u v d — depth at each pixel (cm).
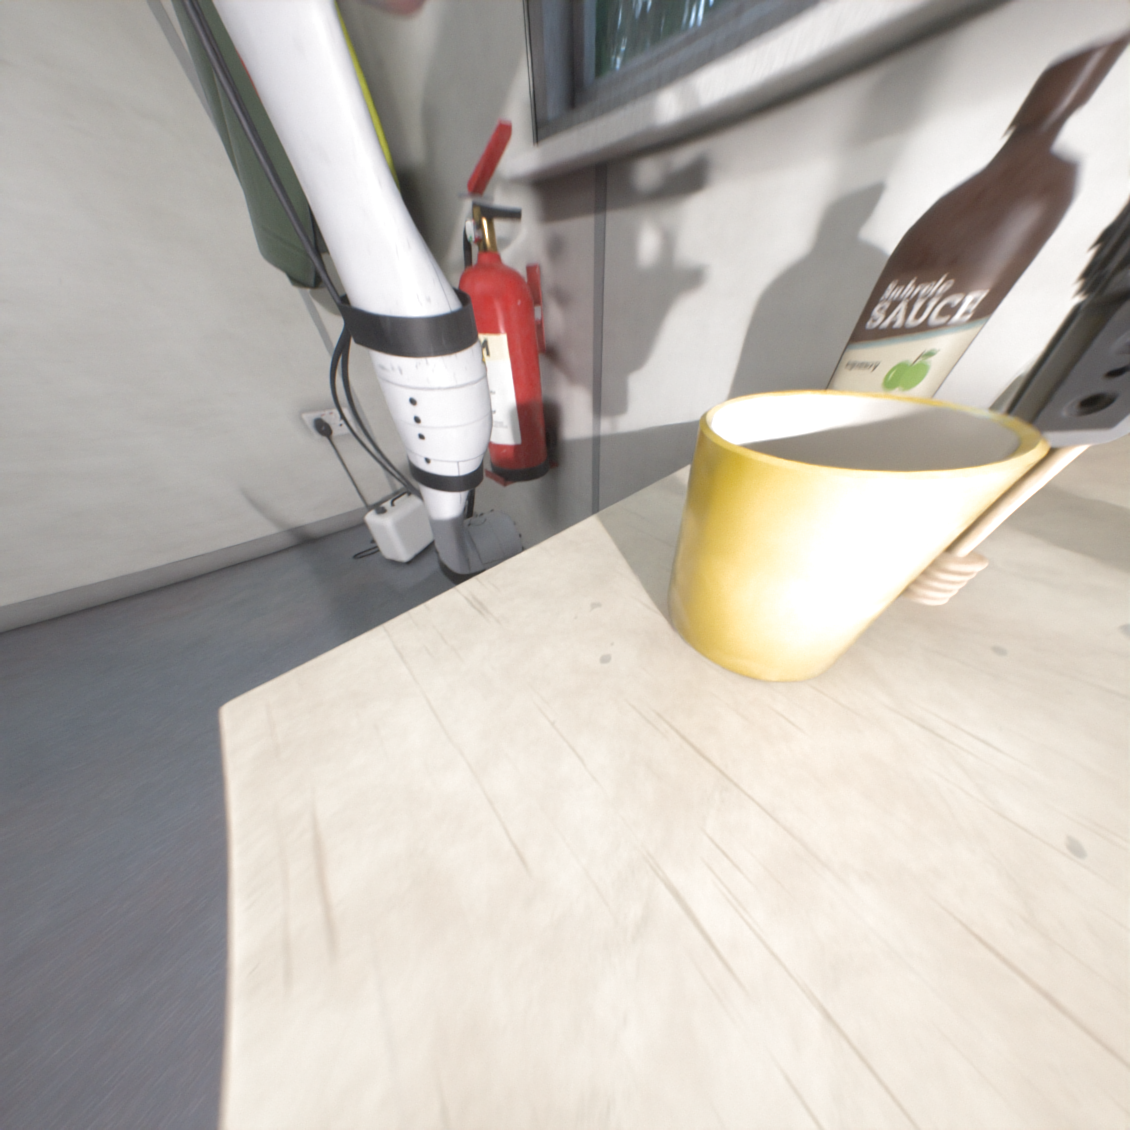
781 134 39.3
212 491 129.1
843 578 10.3
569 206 59.0
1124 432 12.6
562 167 53.5
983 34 31.3
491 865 10.4
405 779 12.2
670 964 9.1
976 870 10.6
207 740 89.2
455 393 28.6
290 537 149.2
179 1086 55.8
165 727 92.5
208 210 106.6
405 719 13.8
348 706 14.4
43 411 105.2
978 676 15.0
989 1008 9.0
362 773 12.5
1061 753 12.9
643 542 22.8
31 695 102.1
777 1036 8.5
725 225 45.0
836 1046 8.5
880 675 14.9
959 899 10.1
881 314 30.2
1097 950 9.8
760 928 9.5
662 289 53.2
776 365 46.7
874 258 37.7
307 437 138.1
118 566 125.0
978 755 12.7
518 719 13.7
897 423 13.0
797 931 9.5
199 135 102.5
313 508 149.9
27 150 92.8
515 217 55.4
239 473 131.1
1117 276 10.3
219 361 117.4
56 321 101.0
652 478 70.3
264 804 12.0
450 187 77.5
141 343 108.4
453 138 71.5
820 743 12.8
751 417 14.5
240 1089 8.5
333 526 157.6
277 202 64.0
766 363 47.4
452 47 64.1
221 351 116.8
